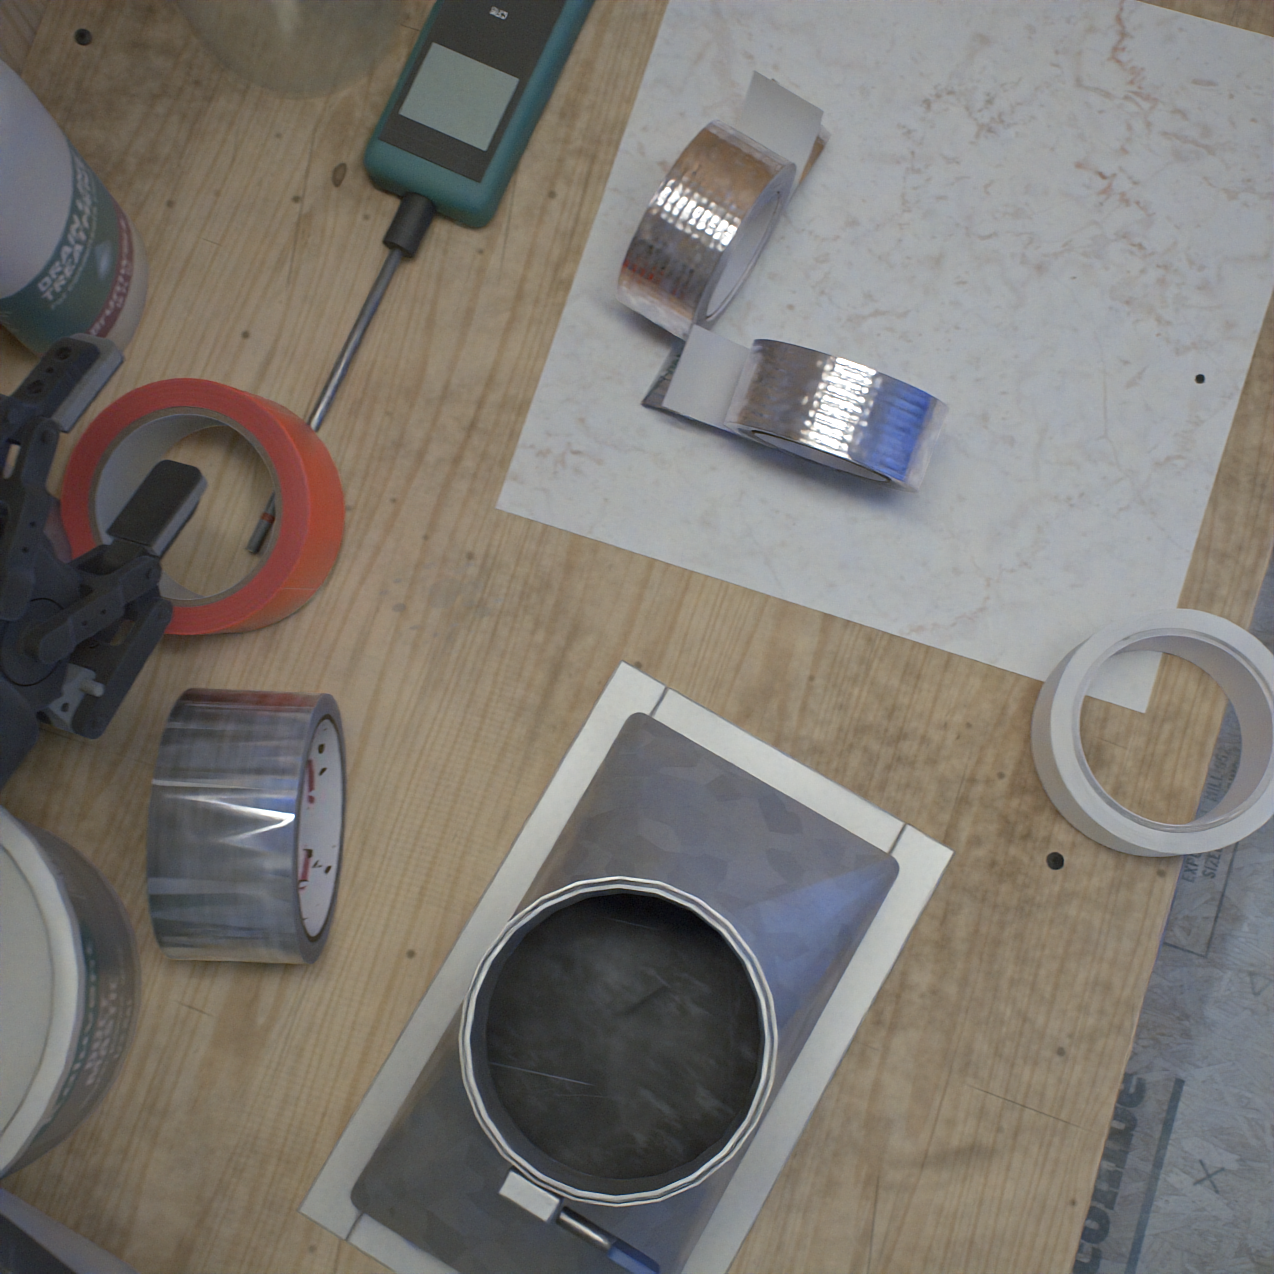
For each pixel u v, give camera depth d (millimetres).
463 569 884
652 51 921
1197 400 887
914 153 909
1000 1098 840
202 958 795
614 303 901
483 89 889
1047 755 831
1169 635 823
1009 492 882
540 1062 841
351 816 867
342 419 897
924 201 906
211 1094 849
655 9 926
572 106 919
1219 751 1739
